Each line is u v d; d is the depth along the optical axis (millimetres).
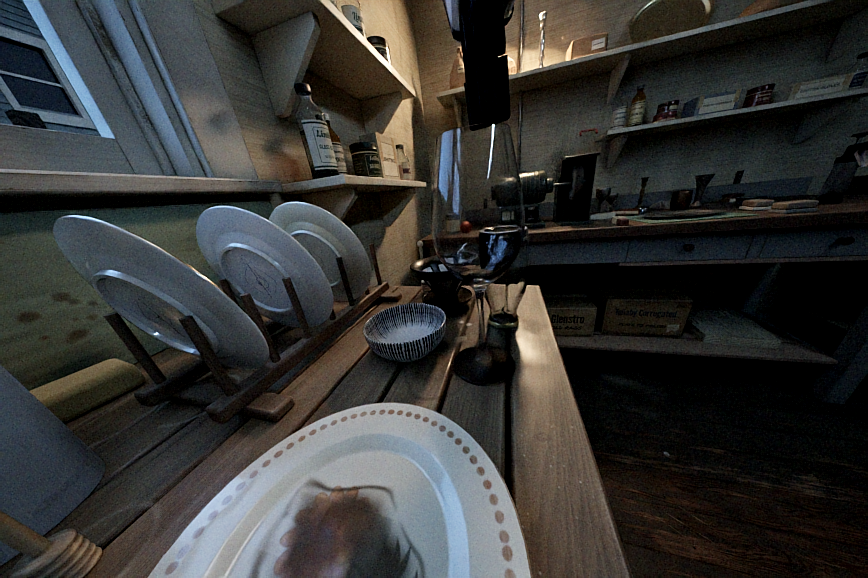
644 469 936
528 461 170
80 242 183
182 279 183
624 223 1003
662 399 1216
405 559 124
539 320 346
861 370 1018
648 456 977
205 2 448
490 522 129
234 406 222
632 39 1183
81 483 178
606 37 1128
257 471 169
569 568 121
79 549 138
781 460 914
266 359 249
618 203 1498
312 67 664
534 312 370
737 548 717
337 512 147
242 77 511
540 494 151
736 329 1250
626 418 1141
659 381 1323
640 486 886
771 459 921
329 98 758
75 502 173
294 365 284
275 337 387
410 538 132
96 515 168
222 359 265
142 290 195
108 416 259
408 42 1345
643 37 1178
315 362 311
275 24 501
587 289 1783
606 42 1135
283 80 543
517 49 1343
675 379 1323
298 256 274
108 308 332
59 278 295
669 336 1318
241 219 260
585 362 1523
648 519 799
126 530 157
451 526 134
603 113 1360
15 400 158
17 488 151
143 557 143
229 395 224
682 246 1010
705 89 1222
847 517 753
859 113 1128
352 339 355
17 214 270
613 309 1351
